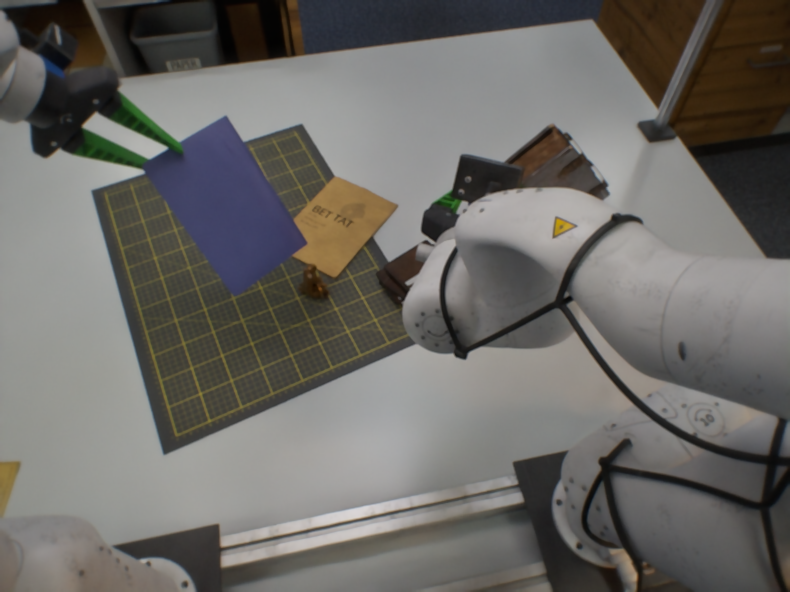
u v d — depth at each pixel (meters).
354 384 0.910
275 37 2.070
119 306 0.998
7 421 0.880
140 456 0.847
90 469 0.836
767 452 0.394
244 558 0.729
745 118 2.116
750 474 0.384
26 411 0.889
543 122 1.266
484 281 0.479
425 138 1.239
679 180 1.161
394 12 2.960
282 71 1.380
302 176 1.172
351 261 1.046
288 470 0.833
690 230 1.085
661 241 0.389
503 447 0.850
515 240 0.410
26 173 1.188
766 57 1.901
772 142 2.345
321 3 3.015
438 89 1.335
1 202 1.142
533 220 0.408
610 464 0.459
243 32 1.817
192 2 1.635
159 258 1.054
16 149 1.230
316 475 0.829
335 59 1.406
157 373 0.921
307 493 0.814
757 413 0.877
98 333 0.967
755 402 0.304
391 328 0.965
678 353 0.331
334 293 1.006
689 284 0.331
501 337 0.503
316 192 1.146
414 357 0.937
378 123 1.268
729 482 0.383
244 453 0.848
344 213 1.104
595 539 0.489
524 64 1.387
